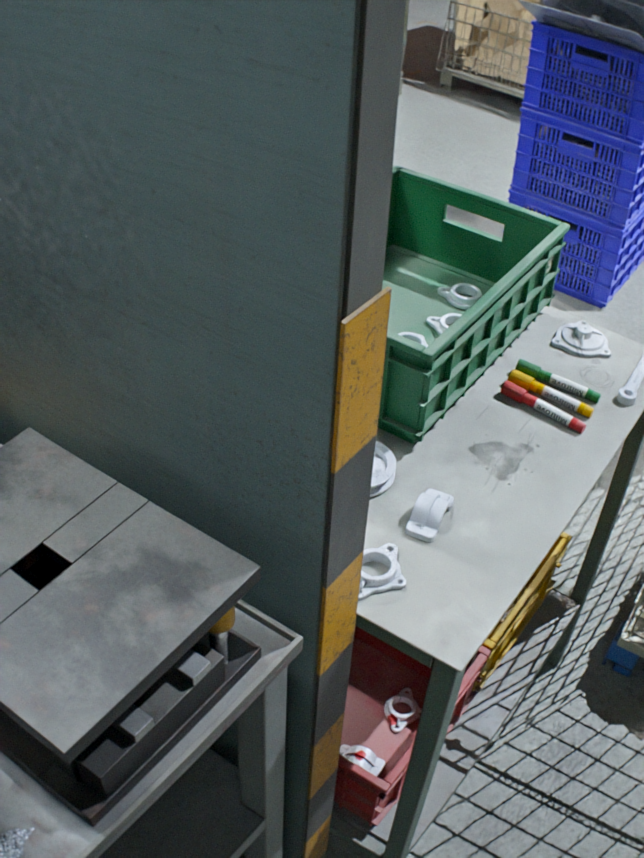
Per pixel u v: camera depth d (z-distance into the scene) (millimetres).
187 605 750
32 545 791
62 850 701
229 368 785
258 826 1073
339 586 893
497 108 4423
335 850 1555
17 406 1068
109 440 972
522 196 2938
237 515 896
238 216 684
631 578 2084
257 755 982
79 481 856
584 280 3020
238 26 588
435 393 1169
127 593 756
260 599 953
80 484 853
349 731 1501
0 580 758
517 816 1610
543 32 2583
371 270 681
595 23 2308
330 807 1269
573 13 2530
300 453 786
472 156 3914
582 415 1272
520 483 1161
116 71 679
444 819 1608
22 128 788
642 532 2201
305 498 815
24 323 958
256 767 1002
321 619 899
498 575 1041
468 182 3698
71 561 780
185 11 607
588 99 2659
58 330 923
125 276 807
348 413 742
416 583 1030
